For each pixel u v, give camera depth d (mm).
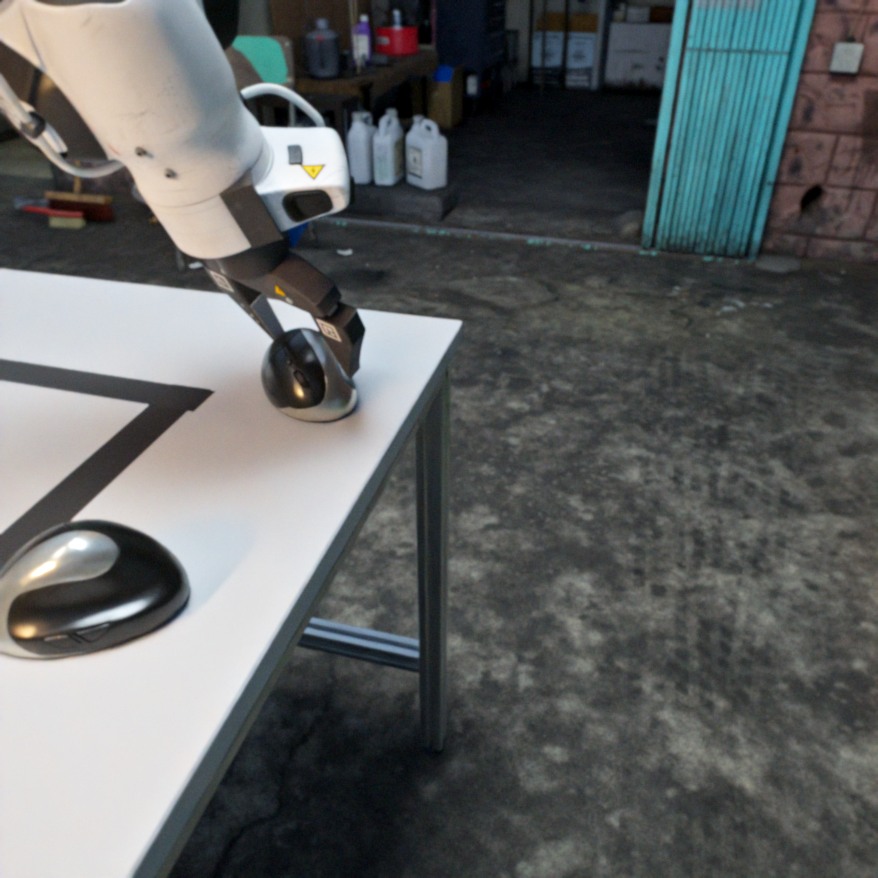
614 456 1849
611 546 1574
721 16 2591
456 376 2185
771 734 1198
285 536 515
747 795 1112
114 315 820
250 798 1110
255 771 1146
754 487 1747
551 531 1615
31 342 765
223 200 473
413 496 1714
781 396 2096
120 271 2885
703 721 1218
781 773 1142
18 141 4795
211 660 426
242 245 506
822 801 1105
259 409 655
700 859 1034
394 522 1641
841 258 2963
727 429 1956
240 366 721
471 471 1796
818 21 2590
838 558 1543
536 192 3804
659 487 1746
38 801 355
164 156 445
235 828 1073
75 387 686
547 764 1156
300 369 628
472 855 1039
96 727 389
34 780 364
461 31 5167
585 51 6356
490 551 1559
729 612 1419
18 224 3376
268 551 503
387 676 1295
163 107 419
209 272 633
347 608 1428
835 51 2578
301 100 544
